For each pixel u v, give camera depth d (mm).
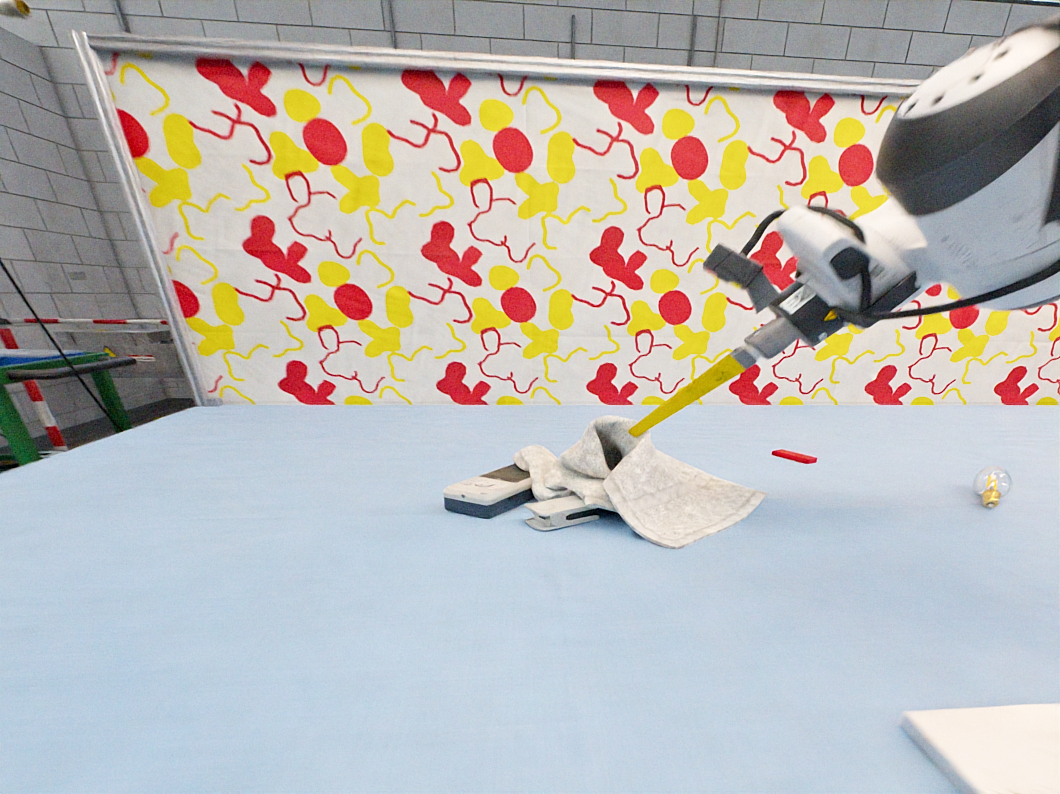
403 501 608
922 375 1204
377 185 941
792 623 393
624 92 908
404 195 952
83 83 3548
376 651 353
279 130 892
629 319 1089
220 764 267
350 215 959
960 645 371
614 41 3691
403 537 519
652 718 301
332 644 360
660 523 538
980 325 1160
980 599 429
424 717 299
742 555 495
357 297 1025
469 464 745
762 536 536
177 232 949
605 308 1075
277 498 610
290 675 330
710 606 412
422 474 700
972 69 301
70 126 3647
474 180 950
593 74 878
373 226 971
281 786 256
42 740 279
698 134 947
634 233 1014
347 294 1021
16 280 3219
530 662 346
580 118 920
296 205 945
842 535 542
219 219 945
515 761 272
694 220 1012
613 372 1139
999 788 249
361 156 919
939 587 446
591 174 962
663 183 978
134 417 4158
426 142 918
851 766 273
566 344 1102
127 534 514
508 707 308
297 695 314
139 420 4173
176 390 4540
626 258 1034
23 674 326
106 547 488
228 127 884
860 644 370
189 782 257
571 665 344
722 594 429
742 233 1030
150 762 267
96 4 3374
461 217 976
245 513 568
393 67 863
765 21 3718
